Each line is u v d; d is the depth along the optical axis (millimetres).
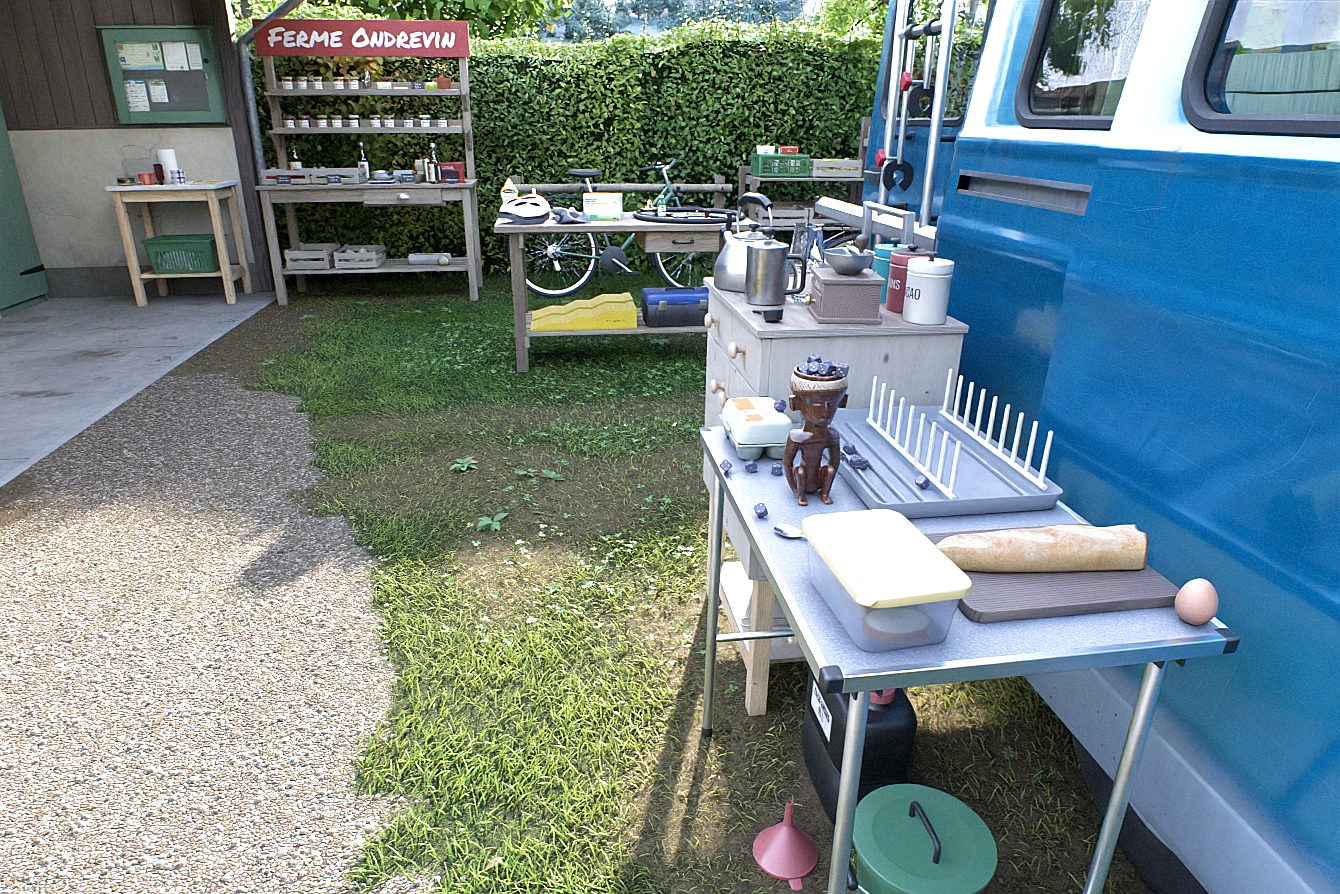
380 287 6413
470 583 2320
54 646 2003
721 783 1624
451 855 1428
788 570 1022
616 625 2118
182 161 5738
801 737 1748
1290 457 921
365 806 1555
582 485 2953
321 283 6568
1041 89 1621
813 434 1182
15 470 3002
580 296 6132
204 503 2779
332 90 5640
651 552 2499
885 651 866
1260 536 964
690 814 1549
